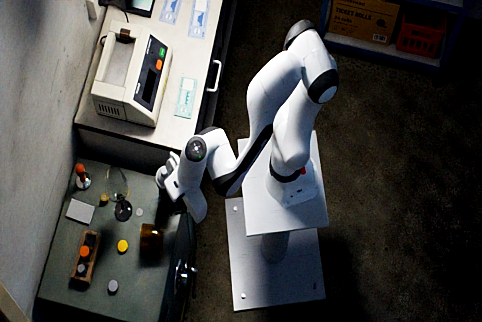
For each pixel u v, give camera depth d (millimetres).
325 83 1912
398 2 3130
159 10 2592
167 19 2575
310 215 2520
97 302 2268
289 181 2446
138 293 2284
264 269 3020
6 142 1890
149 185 2440
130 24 2409
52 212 2342
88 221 2370
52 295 2272
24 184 2060
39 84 2064
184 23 2572
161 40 2430
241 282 2993
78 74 2403
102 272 2308
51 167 2269
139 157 2490
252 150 1976
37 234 2230
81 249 2276
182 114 2413
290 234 3088
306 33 1958
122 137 2390
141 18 2575
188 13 2591
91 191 2423
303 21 1976
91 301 2268
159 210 2404
